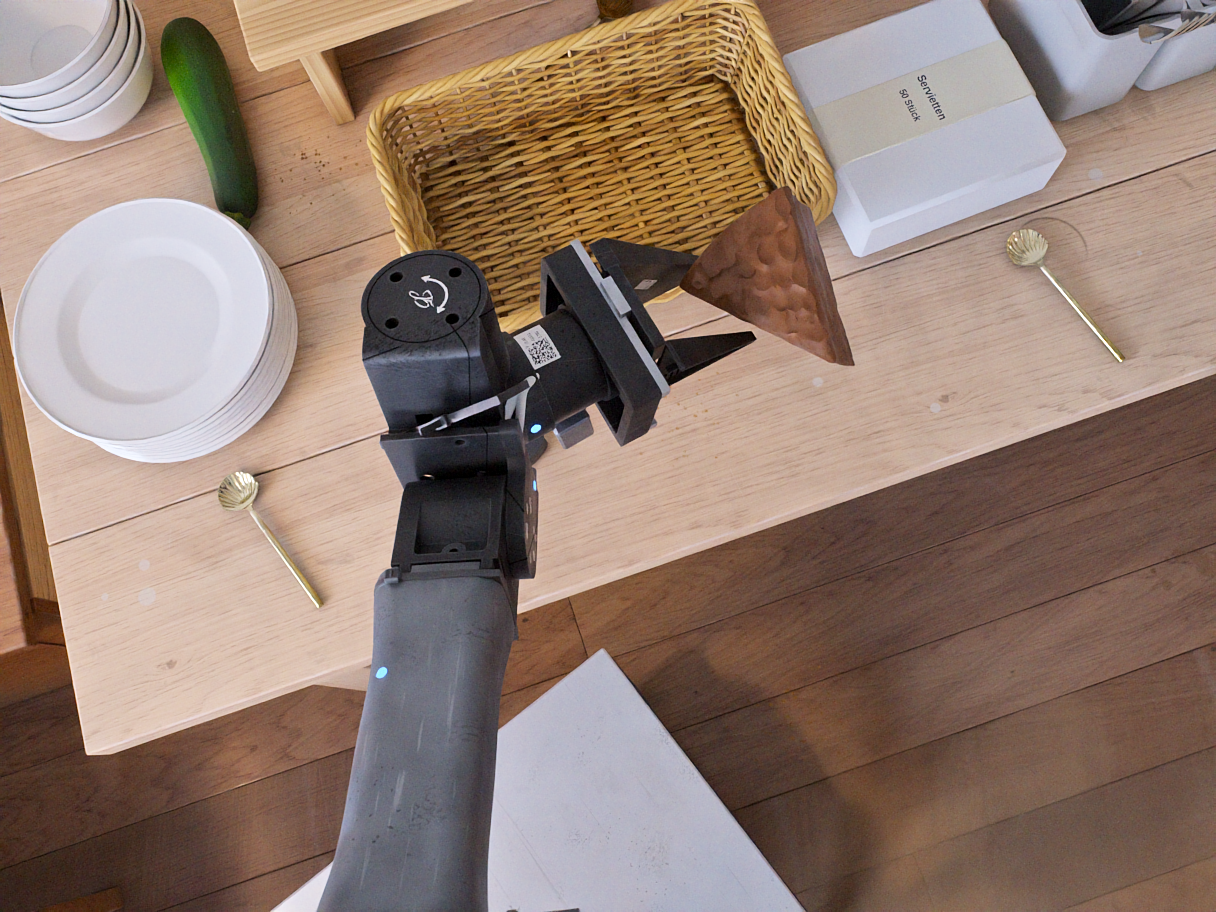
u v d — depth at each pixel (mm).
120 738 756
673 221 828
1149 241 802
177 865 1500
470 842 376
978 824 1441
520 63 785
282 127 882
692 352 557
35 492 1234
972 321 795
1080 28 744
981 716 1478
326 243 850
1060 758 1456
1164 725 1459
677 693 1515
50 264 787
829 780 1469
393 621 444
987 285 802
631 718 760
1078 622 1503
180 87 848
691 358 553
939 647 1507
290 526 789
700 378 798
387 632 441
